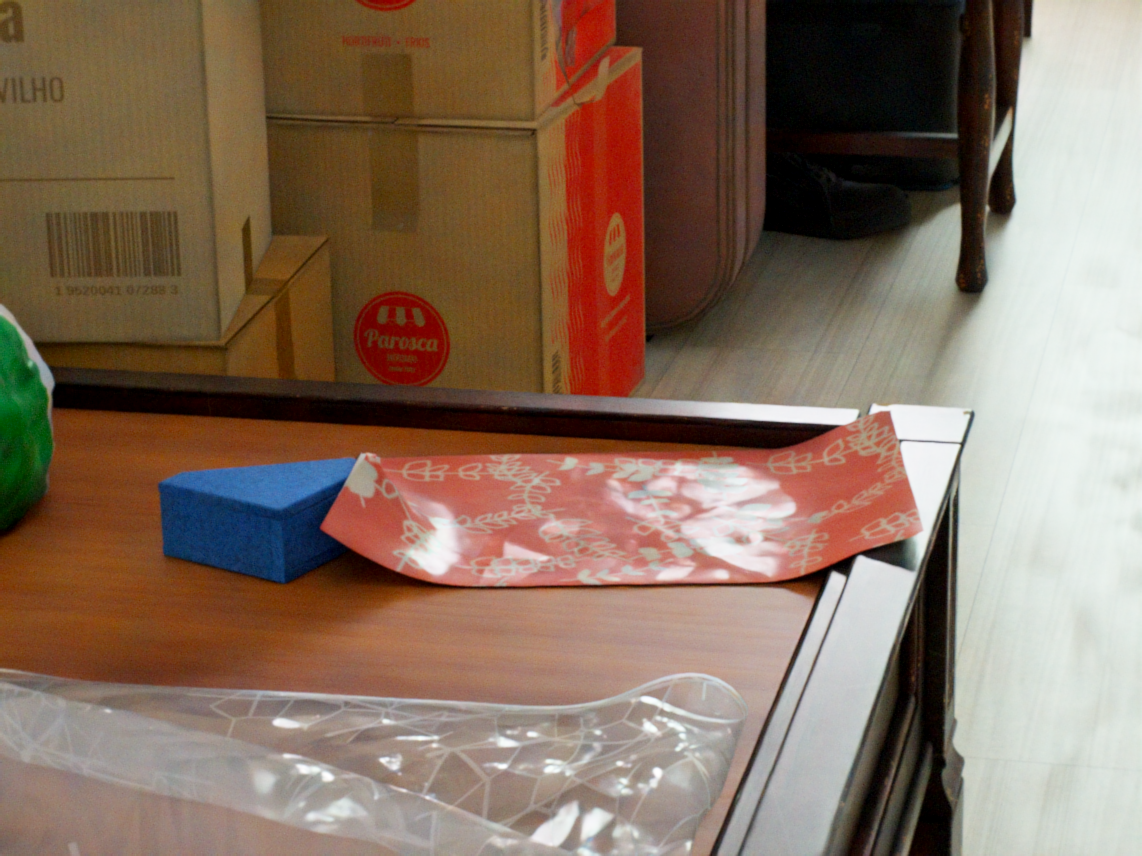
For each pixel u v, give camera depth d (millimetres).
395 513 1778
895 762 1836
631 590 1722
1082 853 2077
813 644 1615
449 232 2722
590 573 1745
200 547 1770
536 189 2684
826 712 1511
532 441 1976
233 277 2488
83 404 2062
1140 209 3735
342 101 2722
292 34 2712
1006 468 2834
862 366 3145
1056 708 2310
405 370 2779
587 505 1854
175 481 1774
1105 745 2244
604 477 1902
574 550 1781
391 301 2760
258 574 1750
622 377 3015
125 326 2424
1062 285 3419
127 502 1880
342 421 2020
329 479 1772
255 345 2504
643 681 1598
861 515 1786
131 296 2416
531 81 2678
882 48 3779
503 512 1846
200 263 2405
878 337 3241
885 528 1742
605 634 1661
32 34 2350
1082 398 3029
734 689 1586
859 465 1885
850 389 3072
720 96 3102
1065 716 2295
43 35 2350
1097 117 4222
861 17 3770
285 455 1959
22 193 2391
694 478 1897
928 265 3509
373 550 1738
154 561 1782
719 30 3079
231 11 2485
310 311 2675
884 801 1787
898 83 3789
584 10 2870
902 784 1860
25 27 2348
